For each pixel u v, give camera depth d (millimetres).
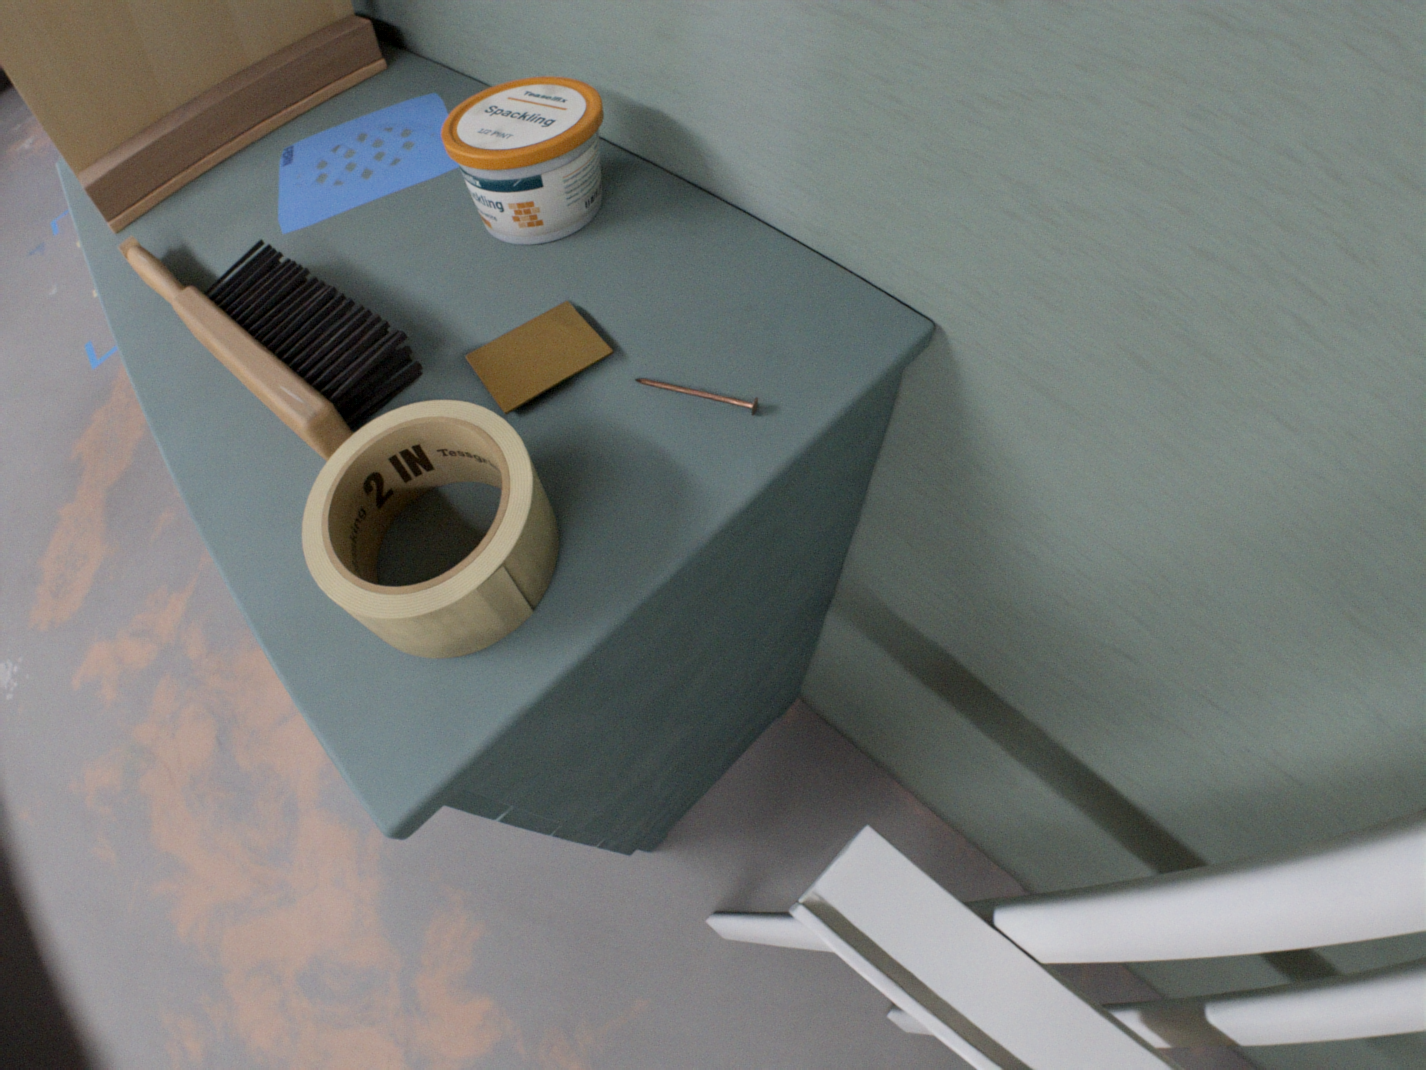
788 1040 848
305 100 525
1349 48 149
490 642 279
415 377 357
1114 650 446
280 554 303
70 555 1253
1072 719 545
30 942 826
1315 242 199
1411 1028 209
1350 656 289
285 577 297
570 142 355
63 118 393
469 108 379
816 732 1090
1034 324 330
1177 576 360
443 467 311
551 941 923
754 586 454
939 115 288
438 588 243
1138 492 347
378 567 300
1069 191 267
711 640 457
